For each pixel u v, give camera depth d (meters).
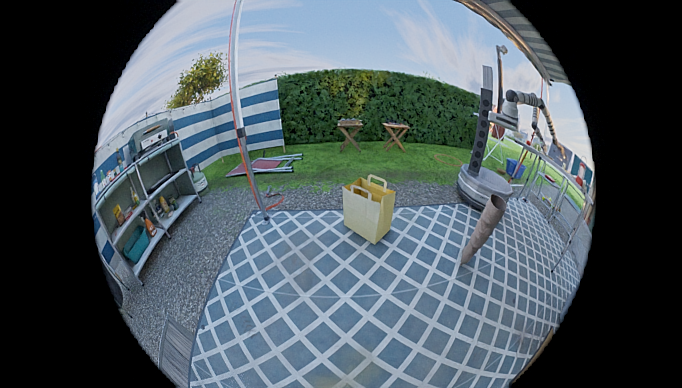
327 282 0.686
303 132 2.868
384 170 1.759
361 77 2.348
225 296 0.543
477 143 0.985
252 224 1.037
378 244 0.882
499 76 0.564
